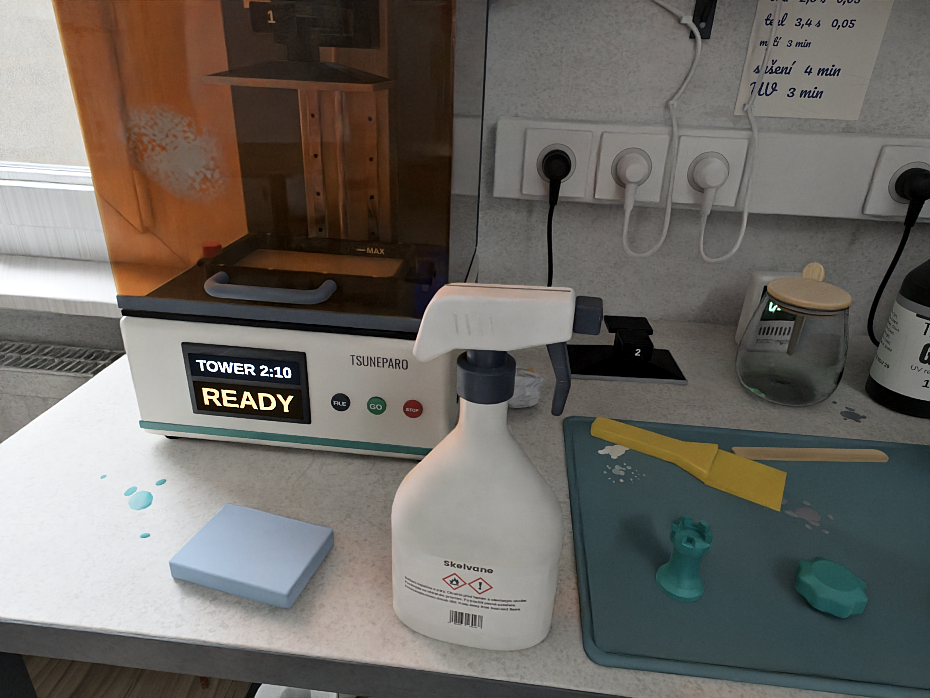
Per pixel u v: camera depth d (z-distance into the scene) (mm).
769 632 414
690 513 518
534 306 308
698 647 401
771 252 864
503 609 377
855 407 699
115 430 602
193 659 401
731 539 492
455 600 379
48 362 971
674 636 408
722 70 776
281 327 520
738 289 891
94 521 489
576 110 813
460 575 370
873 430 656
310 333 519
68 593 426
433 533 363
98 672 1322
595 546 479
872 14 732
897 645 410
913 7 728
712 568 464
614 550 476
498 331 317
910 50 746
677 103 797
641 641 403
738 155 767
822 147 761
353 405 540
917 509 536
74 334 1049
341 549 471
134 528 484
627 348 691
